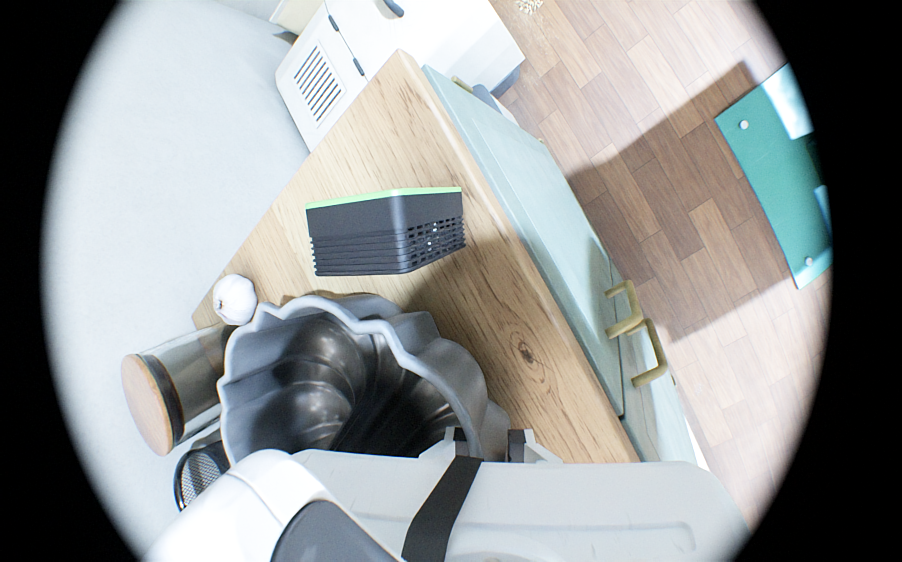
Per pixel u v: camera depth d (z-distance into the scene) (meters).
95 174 0.431
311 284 0.342
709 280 0.840
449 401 0.180
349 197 0.187
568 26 0.881
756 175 0.742
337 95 0.764
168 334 0.433
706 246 0.831
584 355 0.259
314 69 0.779
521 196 0.326
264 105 0.804
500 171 0.307
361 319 0.215
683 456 0.419
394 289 0.300
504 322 0.261
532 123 0.970
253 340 0.271
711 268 0.833
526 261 0.253
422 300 0.289
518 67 0.906
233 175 0.641
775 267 0.762
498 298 0.259
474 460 0.156
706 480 0.127
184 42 0.680
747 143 0.739
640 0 0.794
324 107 0.782
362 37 0.712
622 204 0.905
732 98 0.745
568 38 0.887
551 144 0.958
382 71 0.268
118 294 0.402
